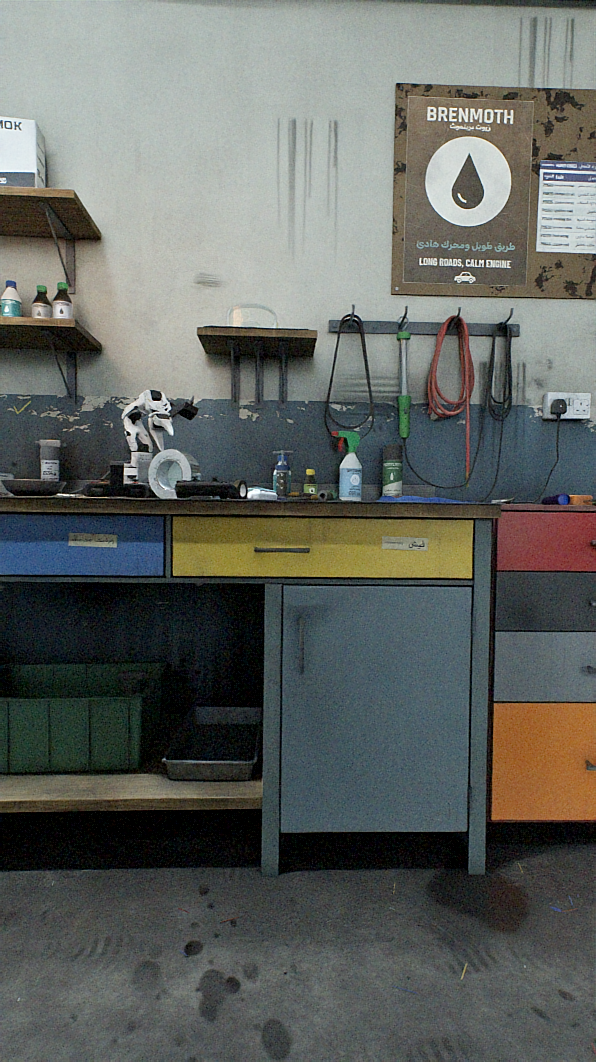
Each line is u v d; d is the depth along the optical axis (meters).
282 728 1.402
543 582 1.528
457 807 1.426
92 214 1.939
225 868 1.443
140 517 1.369
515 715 1.537
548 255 1.998
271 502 1.363
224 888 1.368
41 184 1.857
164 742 1.733
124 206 1.942
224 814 1.697
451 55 1.969
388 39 1.959
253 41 1.941
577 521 1.526
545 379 2.019
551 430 2.026
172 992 1.076
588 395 1.981
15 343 1.876
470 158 1.976
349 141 1.965
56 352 1.949
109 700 1.526
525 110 1.978
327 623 1.398
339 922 1.260
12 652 1.976
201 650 2.002
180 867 1.446
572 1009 1.055
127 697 1.516
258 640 2.009
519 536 1.522
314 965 1.142
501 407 2.016
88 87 1.925
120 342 1.956
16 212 1.773
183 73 1.936
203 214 1.953
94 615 1.983
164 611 1.993
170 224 1.950
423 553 1.400
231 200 1.955
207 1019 1.021
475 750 1.421
